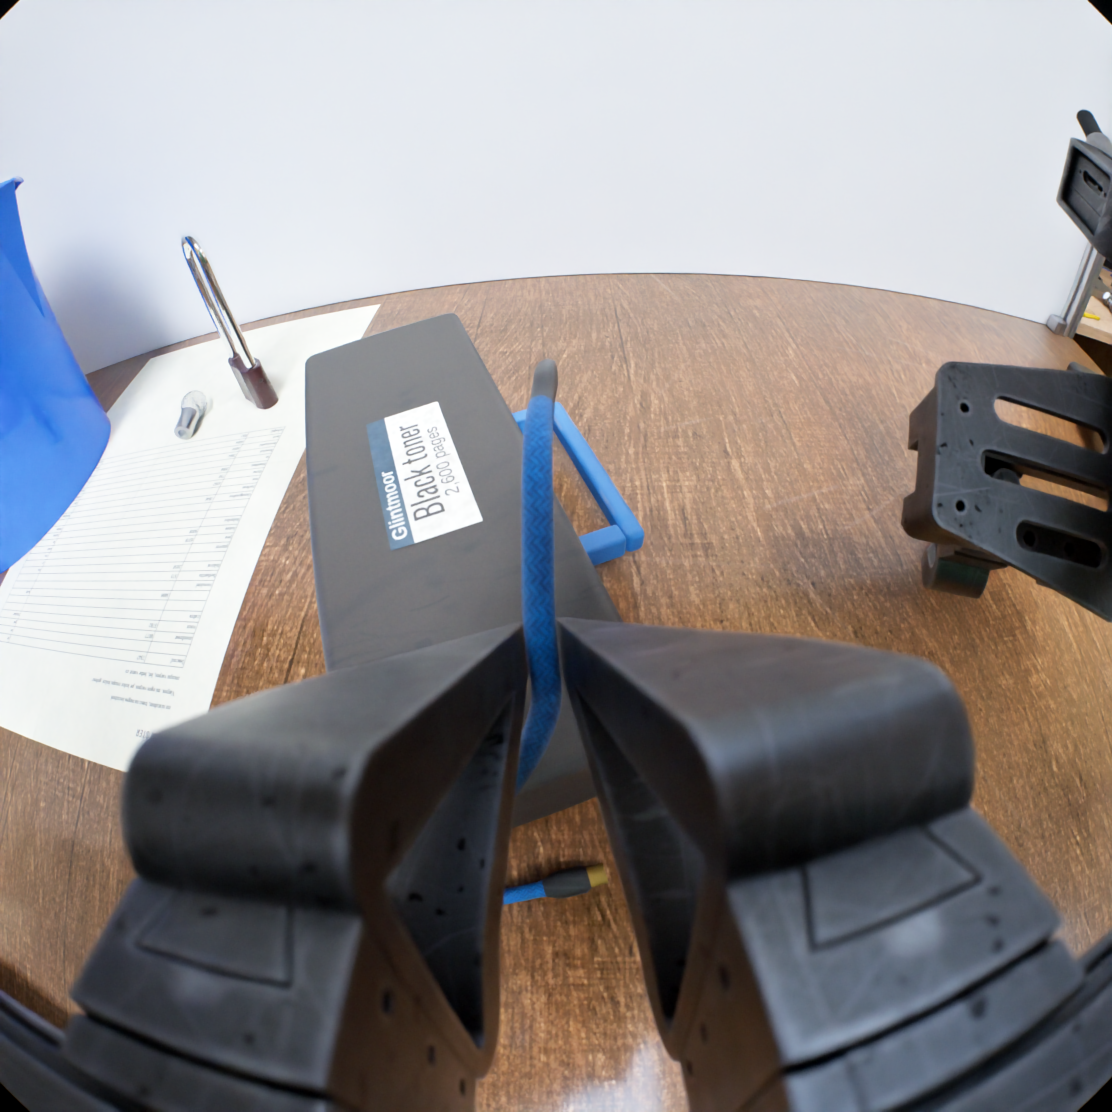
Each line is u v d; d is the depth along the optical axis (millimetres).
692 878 55
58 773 189
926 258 383
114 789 187
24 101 189
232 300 442
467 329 393
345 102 302
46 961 122
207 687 221
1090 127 65
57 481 304
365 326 417
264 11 219
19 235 207
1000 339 373
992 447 96
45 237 327
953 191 320
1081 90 173
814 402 313
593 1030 132
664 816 63
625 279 431
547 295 419
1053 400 90
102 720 209
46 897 145
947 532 100
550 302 411
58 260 355
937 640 207
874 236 378
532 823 181
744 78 284
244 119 296
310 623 241
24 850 158
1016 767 164
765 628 222
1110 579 82
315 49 258
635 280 429
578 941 153
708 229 398
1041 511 91
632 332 373
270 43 245
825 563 239
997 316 403
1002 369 96
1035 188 285
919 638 209
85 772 191
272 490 300
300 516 285
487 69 290
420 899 55
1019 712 178
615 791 68
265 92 281
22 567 286
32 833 165
